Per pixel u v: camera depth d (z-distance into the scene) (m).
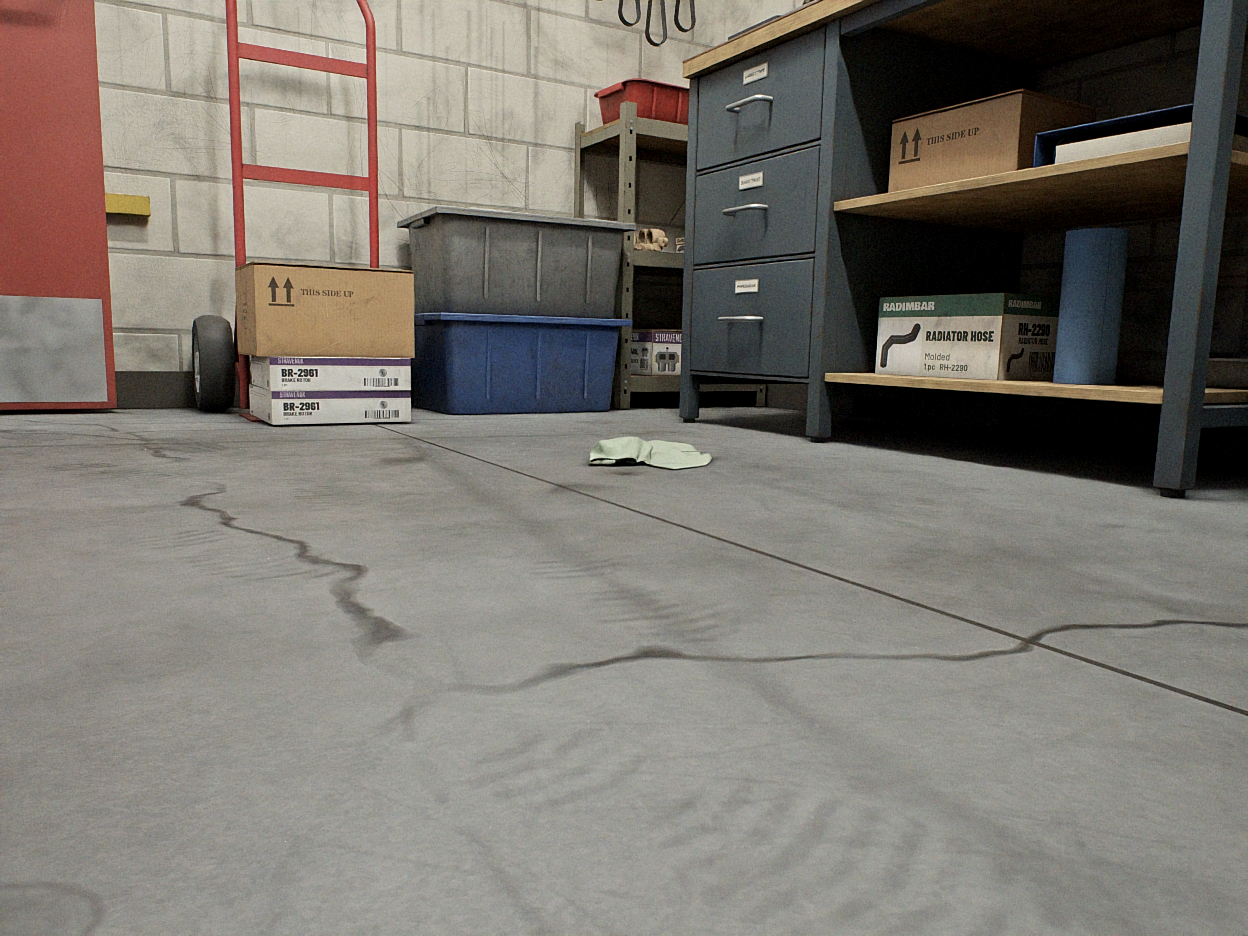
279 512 1.059
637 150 3.069
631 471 1.464
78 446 1.619
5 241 2.135
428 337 2.537
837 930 0.322
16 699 0.507
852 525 1.060
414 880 0.346
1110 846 0.381
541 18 2.858
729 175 2.175
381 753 0.451
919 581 0.811
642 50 3.047
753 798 0.415
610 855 0.366
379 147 2.666
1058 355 1.604
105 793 0.406
